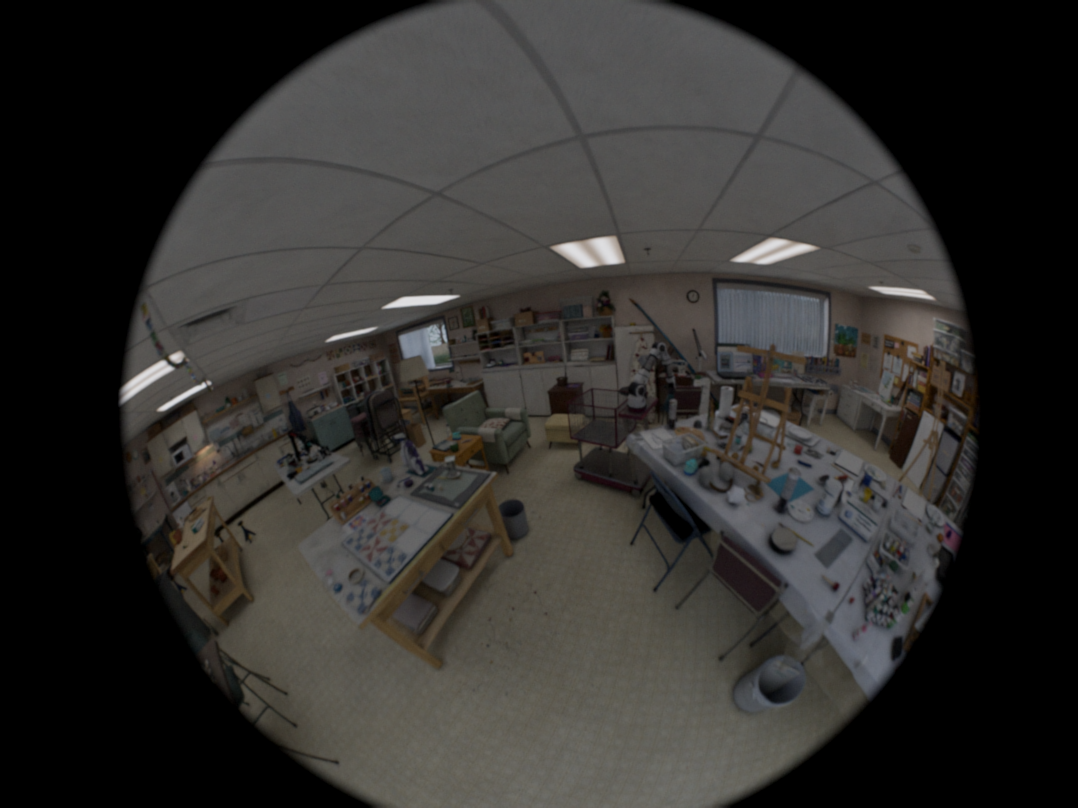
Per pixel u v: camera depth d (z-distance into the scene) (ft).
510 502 6.863
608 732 1.708
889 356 4.344
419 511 4.058
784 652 1.820
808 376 8.656
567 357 13.505
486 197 2.723
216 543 3.632
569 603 4.469
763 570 1.951
